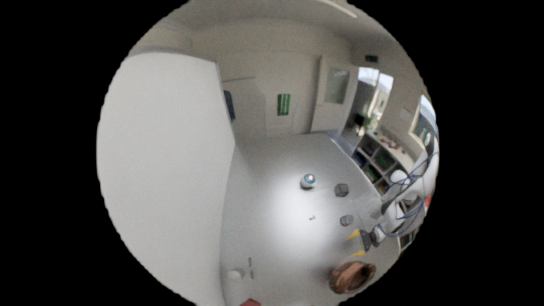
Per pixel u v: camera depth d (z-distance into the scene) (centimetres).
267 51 133.6
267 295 20.4
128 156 11.5
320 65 155.6
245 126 228.2
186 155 36.6
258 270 33.7
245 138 250.2
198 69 43.3
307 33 110.5
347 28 64.0
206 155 53.8
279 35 114.3
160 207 18.8
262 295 20.3
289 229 51.7
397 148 84.7
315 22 80.8
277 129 247.2
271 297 19.0
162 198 20.7
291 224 54.4
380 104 247.4
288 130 253.9
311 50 134.8
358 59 123.7
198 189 41.2
